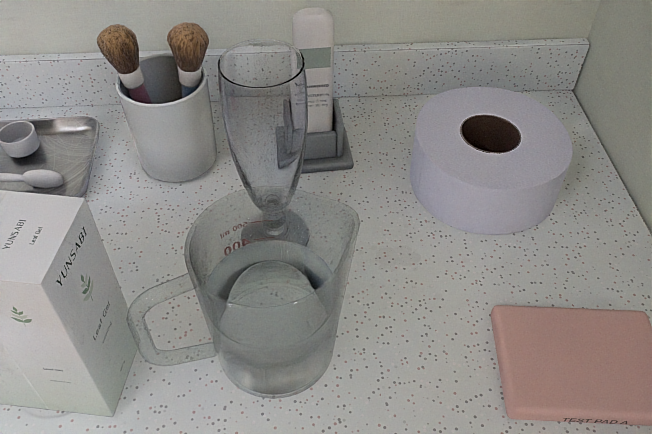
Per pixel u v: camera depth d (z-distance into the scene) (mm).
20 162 608
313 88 549
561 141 547
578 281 515
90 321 382
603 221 560
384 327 484
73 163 607
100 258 388
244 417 435
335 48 642
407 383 452
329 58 527
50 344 364
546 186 517
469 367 461
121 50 507
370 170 605
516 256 533
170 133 543
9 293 327
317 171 600
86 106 672
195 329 483
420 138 549
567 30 653
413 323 487
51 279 328
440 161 529
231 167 607
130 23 618
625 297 504
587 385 434
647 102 555
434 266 525
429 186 548
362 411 438
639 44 564
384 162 613
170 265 525
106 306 405
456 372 458
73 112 665
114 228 553
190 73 532
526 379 437
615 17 603
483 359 466
